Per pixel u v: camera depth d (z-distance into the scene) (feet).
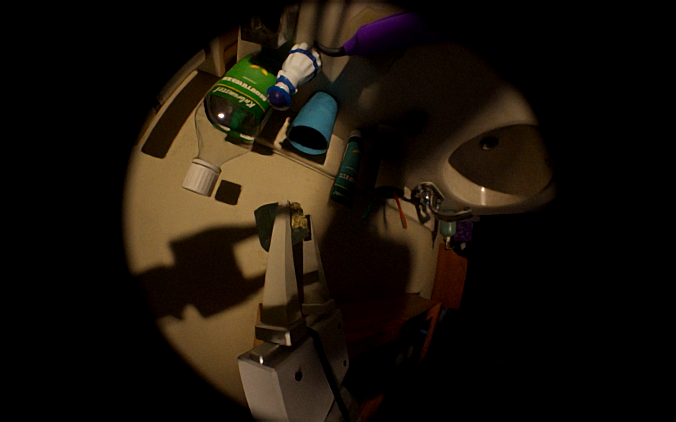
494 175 1.242
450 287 1.978
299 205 0.509
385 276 1.413
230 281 0.661
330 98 0.648
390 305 1.177
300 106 0.767
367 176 1.205
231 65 0.615
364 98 0.645
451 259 2.123
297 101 0.730
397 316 0.952
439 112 0.587
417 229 1.847
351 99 0.668
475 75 0.333
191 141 0.547
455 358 3.255
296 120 0.584
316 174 1.011
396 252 1.533
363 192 1.234
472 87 0.387
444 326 1.908
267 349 0.200
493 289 3.121
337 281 1.073
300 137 0.753
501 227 3.424
